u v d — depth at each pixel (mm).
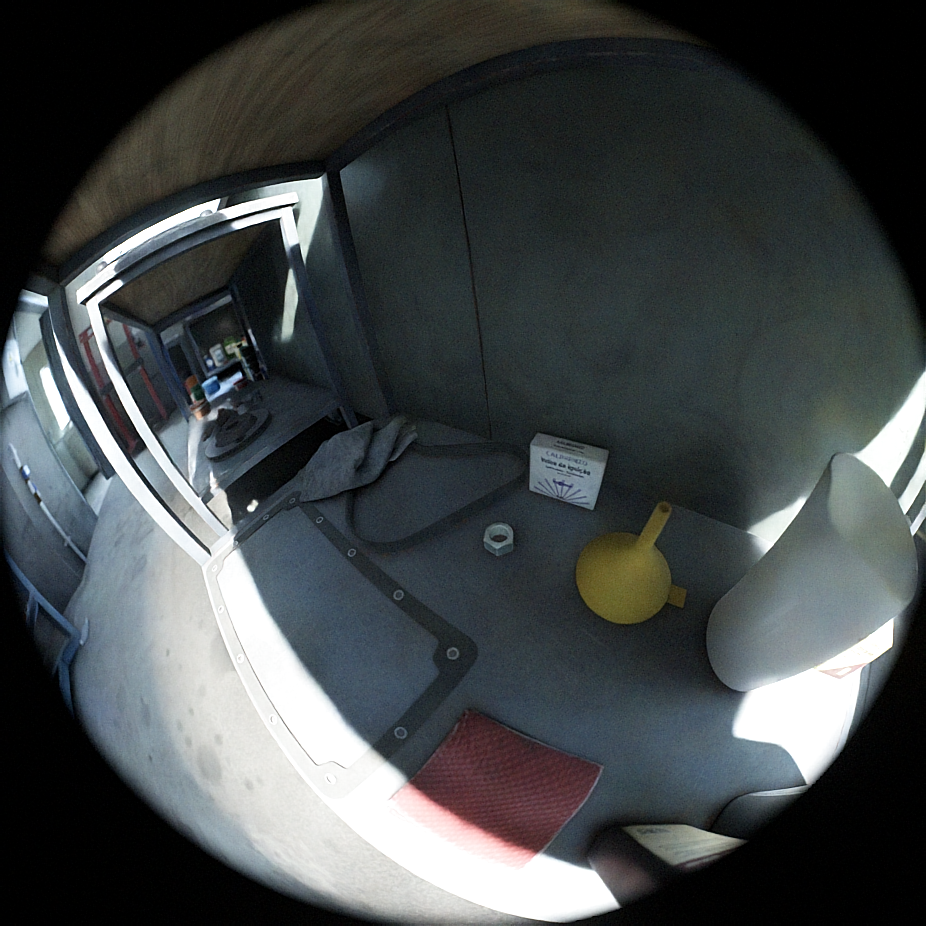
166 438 1573
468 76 116
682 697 154
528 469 422
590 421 395
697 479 323
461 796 121
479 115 187
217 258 533
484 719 181
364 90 123
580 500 360
